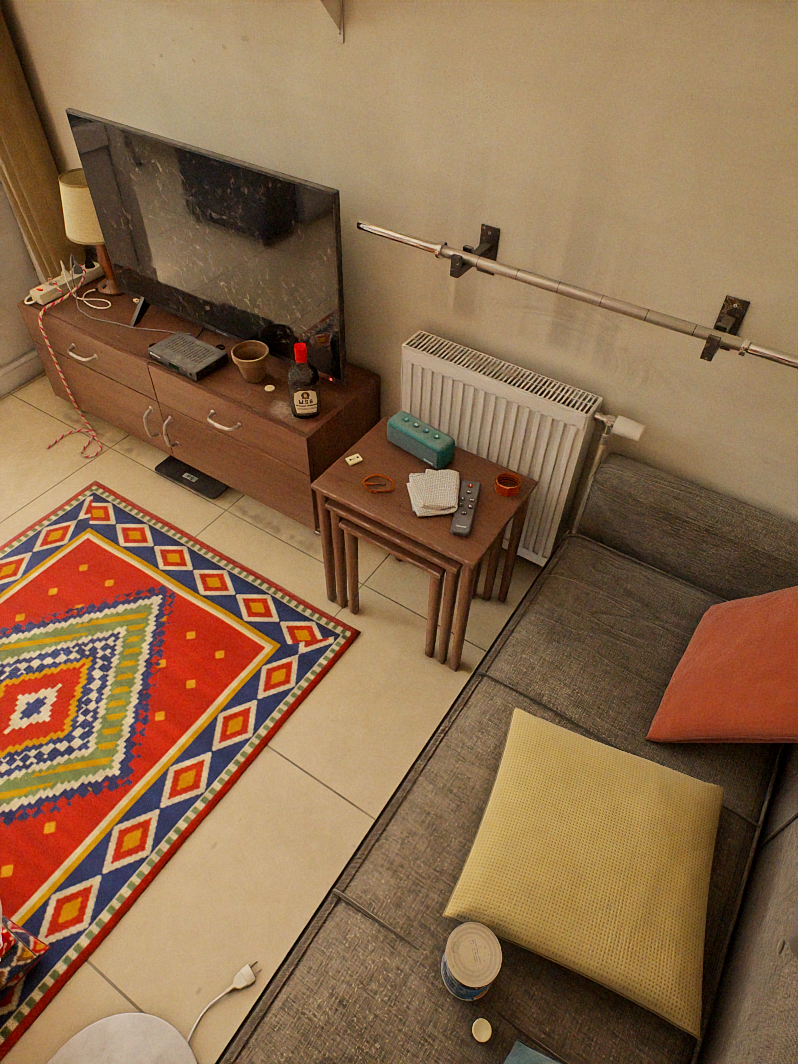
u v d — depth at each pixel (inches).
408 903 48.71
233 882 65.30
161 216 81.40
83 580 88.65
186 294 87.81
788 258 54.98
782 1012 37.33
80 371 99.03
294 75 68.99
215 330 89.10
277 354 85.20
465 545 67.43
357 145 69.86
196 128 80.02
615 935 43.99
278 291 78.27
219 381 85.85
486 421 76.38
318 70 67.25
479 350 77.10
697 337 56.81
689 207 56.62
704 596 68.47
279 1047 43.29
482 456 79.73
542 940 44.58
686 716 54.64
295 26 65.82
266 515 97.58
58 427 109.37
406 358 76.90
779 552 63.58
